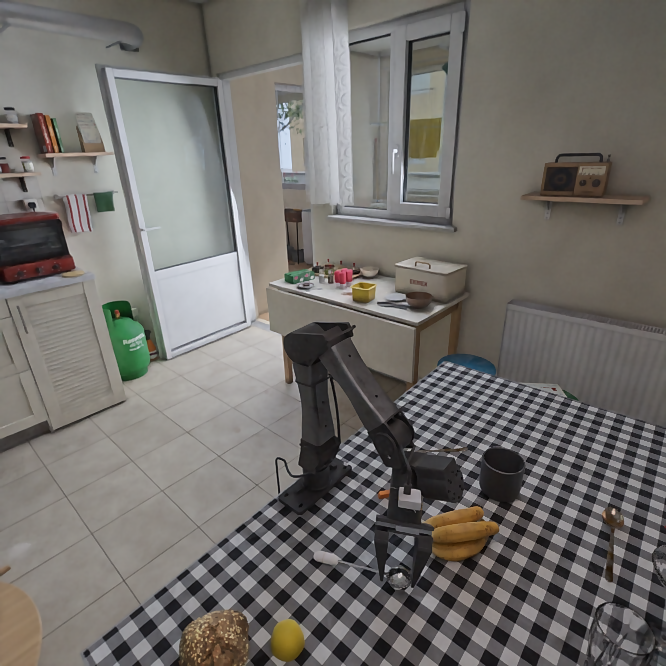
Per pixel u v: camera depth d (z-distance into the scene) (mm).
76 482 2137
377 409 756
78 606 1543
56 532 1854
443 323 2561
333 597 748
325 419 898
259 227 3996
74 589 1605
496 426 1184
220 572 800
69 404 2558
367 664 649
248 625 702
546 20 1750
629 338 1809
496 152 2046
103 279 3067
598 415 1214
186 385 3002
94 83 2724
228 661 637
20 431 2447
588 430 1153
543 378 2122
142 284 3291
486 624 697
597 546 823
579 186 1755
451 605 727
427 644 672
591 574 770
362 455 1092
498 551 821
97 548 1770
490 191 2124
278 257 4268
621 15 1592
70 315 2447
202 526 1856
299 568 802
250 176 3780
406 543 844
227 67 3122
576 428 1163
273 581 780
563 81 1777
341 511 925
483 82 1986
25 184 2584
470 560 805
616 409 1933
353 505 939
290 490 974
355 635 688
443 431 1172
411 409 1275
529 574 775
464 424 1198
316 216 2993
